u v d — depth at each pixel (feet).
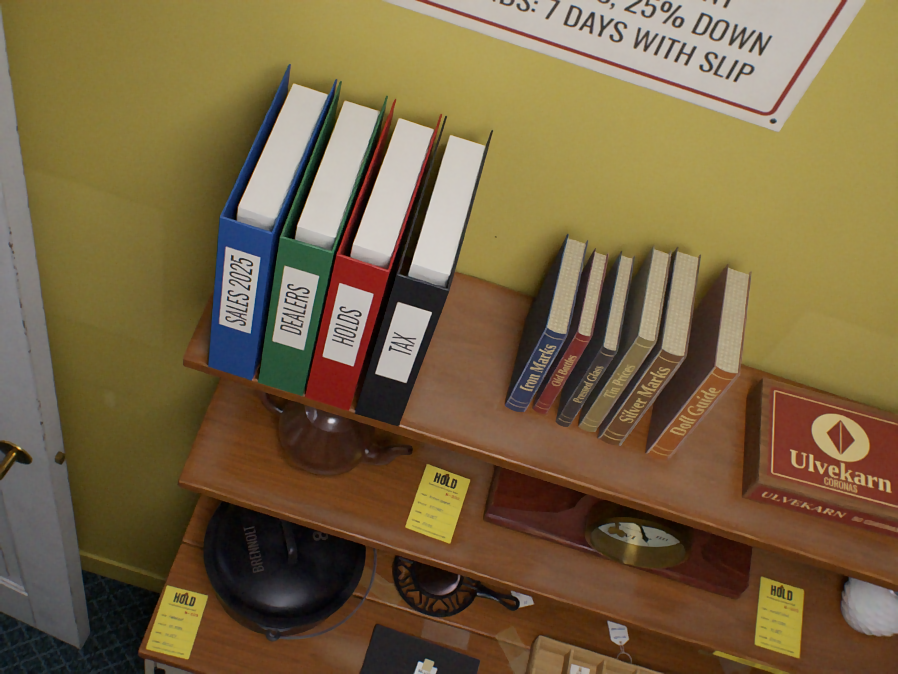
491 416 4.744
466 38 4.079
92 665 9.005
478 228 4.888
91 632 9.131
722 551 5.691
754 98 3.984
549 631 6.758
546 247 4.884
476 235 4.927
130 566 9.129
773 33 3.754
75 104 4.852
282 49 4.327
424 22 4.066
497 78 4.195
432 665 6.444
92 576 9.359
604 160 4.399
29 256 4.845
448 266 3.913
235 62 4.438
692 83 3.995
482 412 4.746
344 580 6.259
